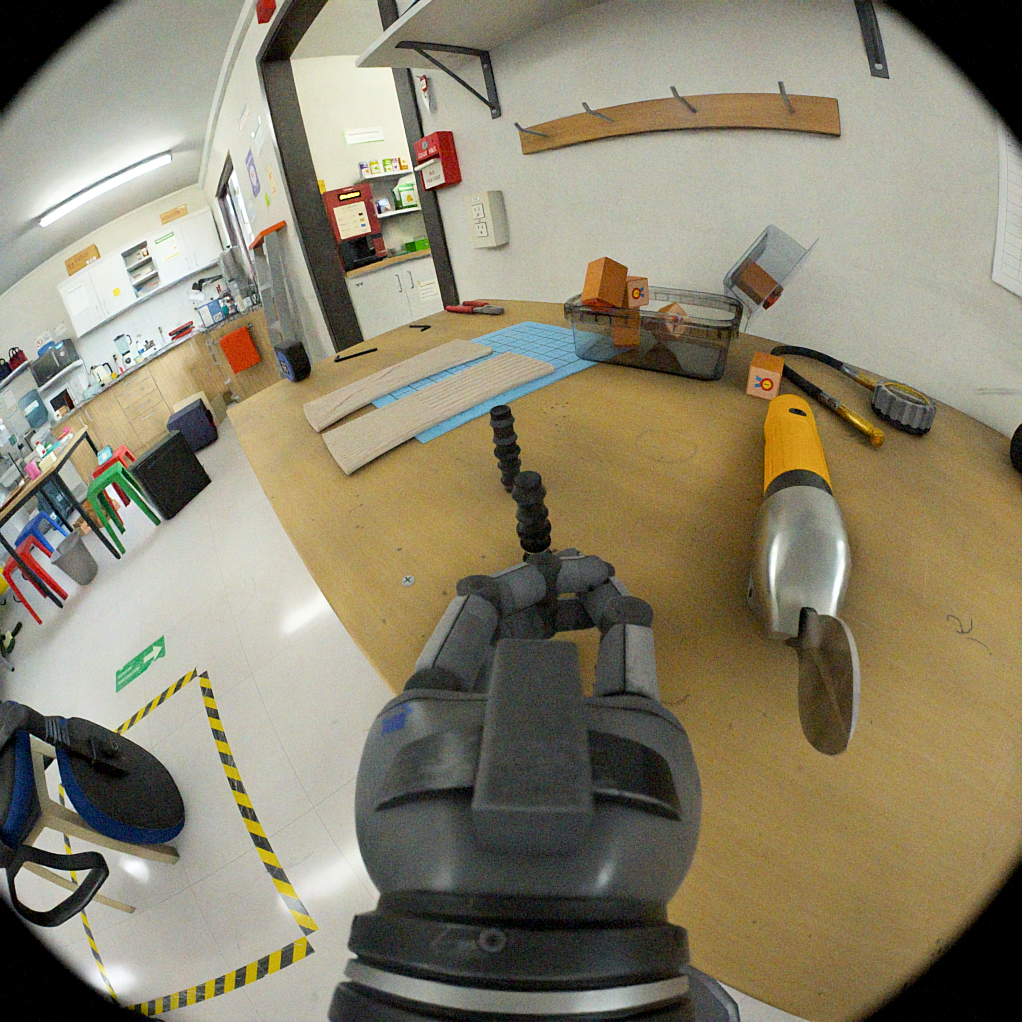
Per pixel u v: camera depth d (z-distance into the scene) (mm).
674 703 137
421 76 493
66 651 1135
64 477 2380
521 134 484
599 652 113
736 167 324
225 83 972
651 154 391
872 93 123
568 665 57
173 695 974
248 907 478
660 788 52
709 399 316
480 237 680
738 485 226
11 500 1066
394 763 62
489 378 389
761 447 252
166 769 731
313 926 468
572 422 316
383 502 273
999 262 121
